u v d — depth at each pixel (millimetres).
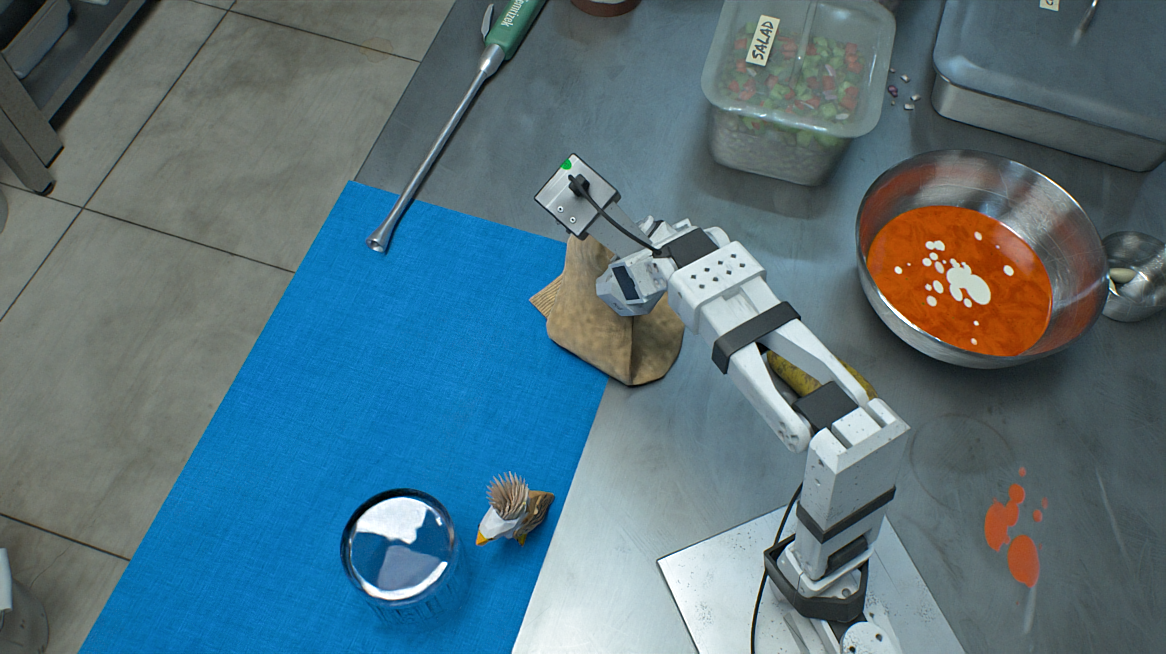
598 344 788
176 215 1951
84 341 1803
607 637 716
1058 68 922
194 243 1918
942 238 868
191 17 2226
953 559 752
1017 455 798
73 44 2040
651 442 794
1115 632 728
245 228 1940
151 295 1856
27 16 2005
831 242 899
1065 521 770
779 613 718
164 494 1661
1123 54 934
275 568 733
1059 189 831
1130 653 721
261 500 759
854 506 556
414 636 711
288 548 741
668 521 761
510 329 842
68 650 1530
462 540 748
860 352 842
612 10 1029
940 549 756
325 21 2232
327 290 856
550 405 807
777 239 899
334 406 801
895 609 722
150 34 2196
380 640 709
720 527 760
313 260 871
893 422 518
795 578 631
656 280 617
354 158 2036
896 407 816
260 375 813
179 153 2029
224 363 1789
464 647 708
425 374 818
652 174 933
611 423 802
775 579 664
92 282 1867
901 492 779
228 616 714
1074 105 904
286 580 728
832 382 548
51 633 1542
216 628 710
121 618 711
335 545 743
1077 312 806
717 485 777
